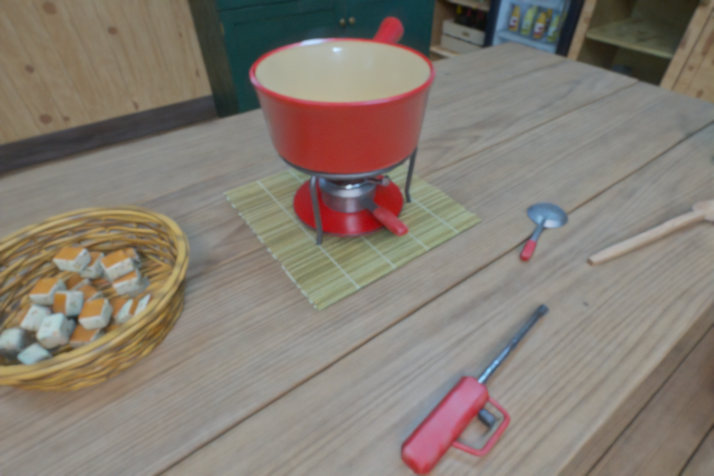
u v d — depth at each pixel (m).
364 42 0.570
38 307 0.426
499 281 0.524
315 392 0.409
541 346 0.452
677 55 1.955
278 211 0.622
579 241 0.584
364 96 0.612
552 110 0.917
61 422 0.385
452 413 0.372
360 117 0.424
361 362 0.435
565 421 0.389
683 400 1.187
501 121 0.873
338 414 0.393
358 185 0.575
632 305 0.497
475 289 0.514
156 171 0.714
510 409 0.398
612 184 0.700
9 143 2.015
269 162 0.739
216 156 0.754
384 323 0.474
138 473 0.352
